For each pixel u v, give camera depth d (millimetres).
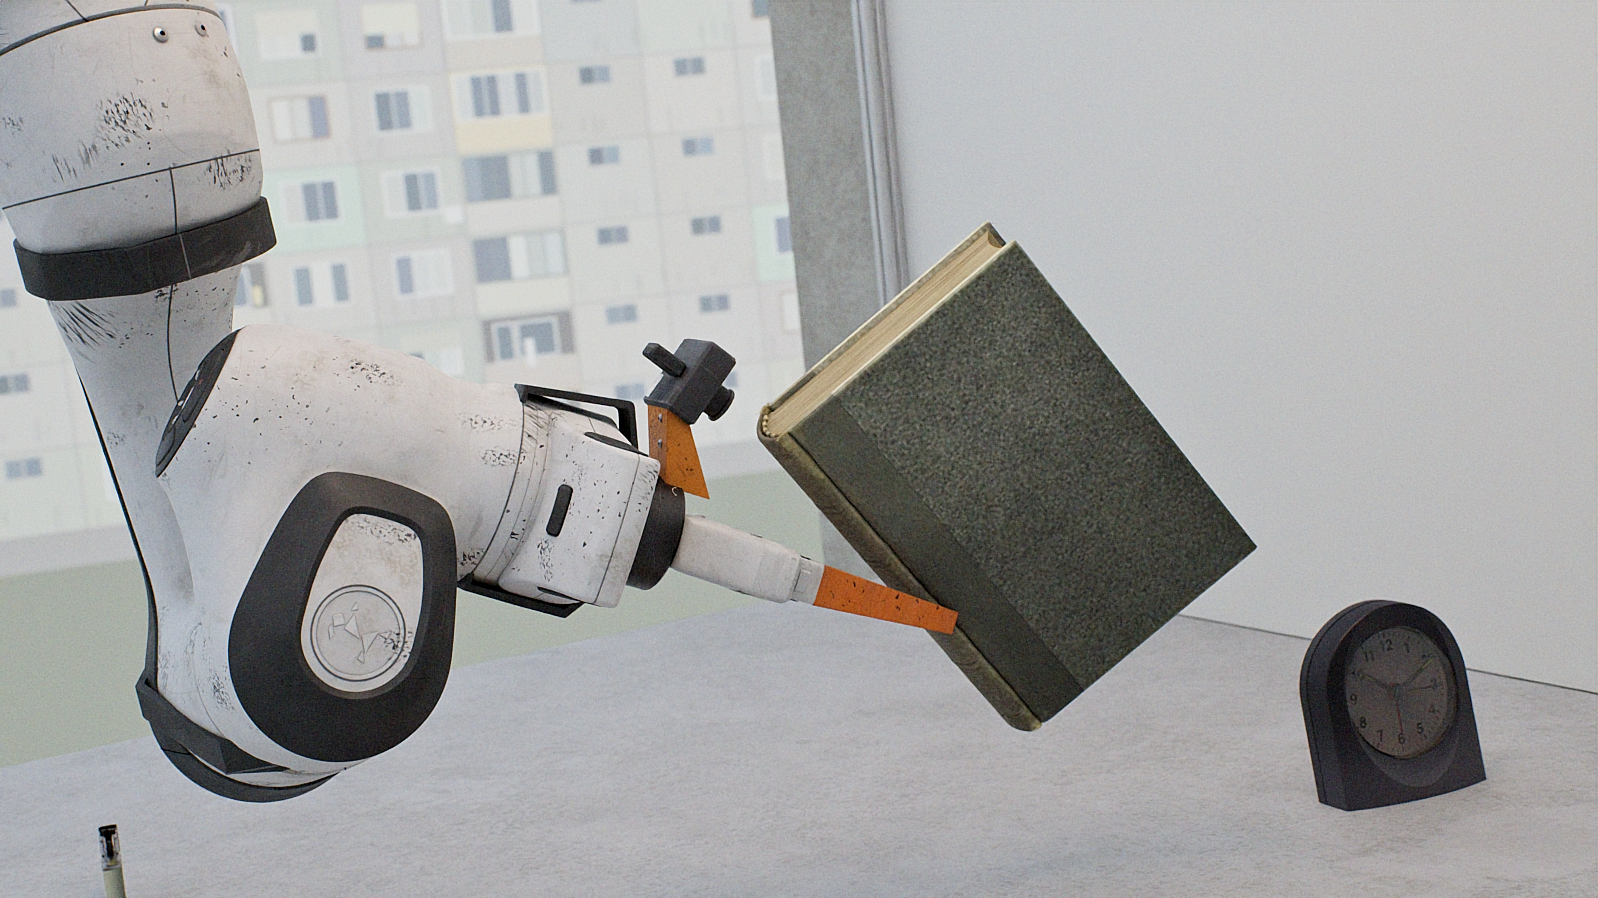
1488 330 1341
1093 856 1103
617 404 948
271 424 874
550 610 941
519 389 938
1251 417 1531
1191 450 1590
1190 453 1592
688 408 964
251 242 915
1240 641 1529
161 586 964
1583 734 1235
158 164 871
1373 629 1149
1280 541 1525
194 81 880
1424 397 1393
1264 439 1523
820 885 1100
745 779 1305
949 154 1794
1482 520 1368
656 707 1506
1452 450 1380
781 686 1530
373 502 871
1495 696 1328
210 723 896
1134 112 1589
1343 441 1459
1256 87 1479
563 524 900
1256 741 1279
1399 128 1378
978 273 972
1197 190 1544
